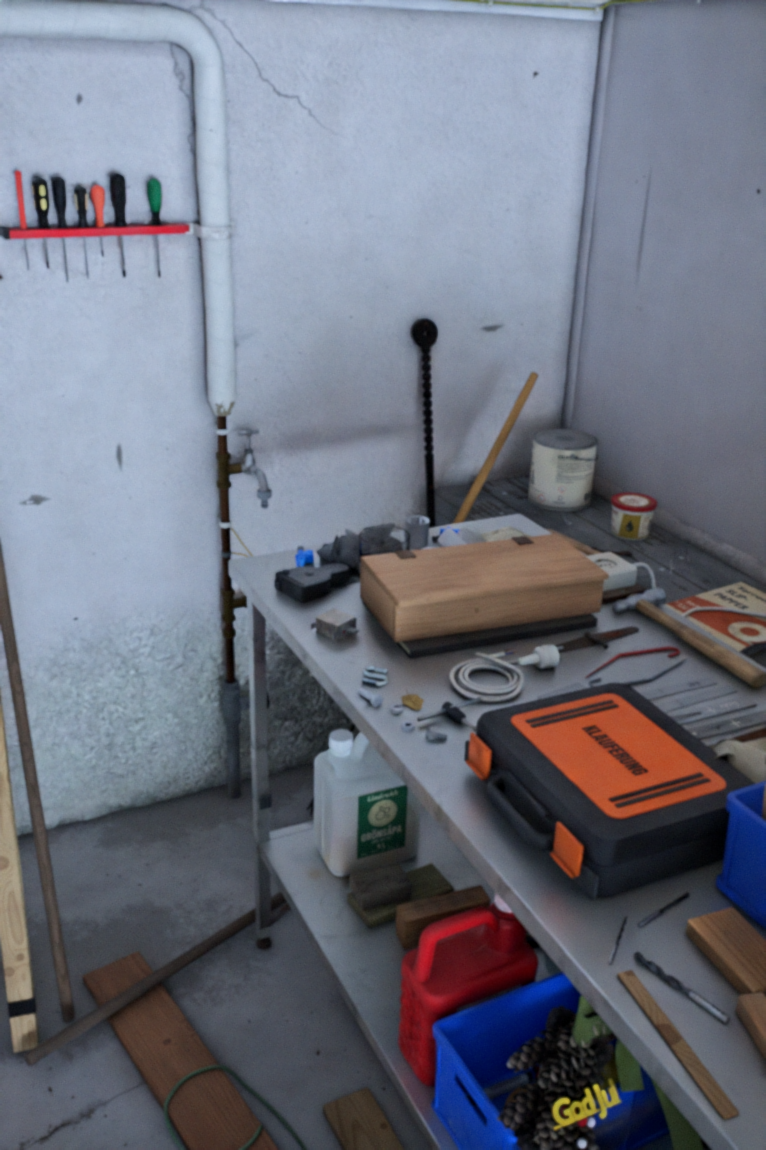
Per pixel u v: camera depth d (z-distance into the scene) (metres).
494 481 2.884
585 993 1.123
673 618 1.814
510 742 1.354
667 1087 1.017
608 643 1.774
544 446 2.654
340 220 2.438
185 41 2.086
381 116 2.388
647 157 2.462
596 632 1.808
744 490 2.358
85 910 2.464
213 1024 2.181
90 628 2.558
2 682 2.517
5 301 2.194
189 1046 2.102
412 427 2.734
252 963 2.333
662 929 1.179
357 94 2.345
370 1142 1.926
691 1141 1.471
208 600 2.670
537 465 2.690
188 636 2.685
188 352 2.404
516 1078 1.712
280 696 2.876
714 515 2.456
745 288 2.261
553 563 1.832
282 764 2.967
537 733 1.370
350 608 1.862
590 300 2.734
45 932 2.398
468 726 1.536
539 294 2.745
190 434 2.482
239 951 2.364
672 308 2.469
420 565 1.809
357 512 2.759
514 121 2.532
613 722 1.399
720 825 1.253
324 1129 1.971
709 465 2.444
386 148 2.420
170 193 2.254
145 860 2.625
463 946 1.721
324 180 2.387
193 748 2.818
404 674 1.663
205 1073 2.047
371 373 2.622
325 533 2.739
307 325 2.501
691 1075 1.005
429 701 1.594
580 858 1.203
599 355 2.737
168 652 2.674
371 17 2.294
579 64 2.547
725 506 2.419
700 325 2.397
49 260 2.203
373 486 2.751
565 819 1.239
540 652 1.675
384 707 1.575
